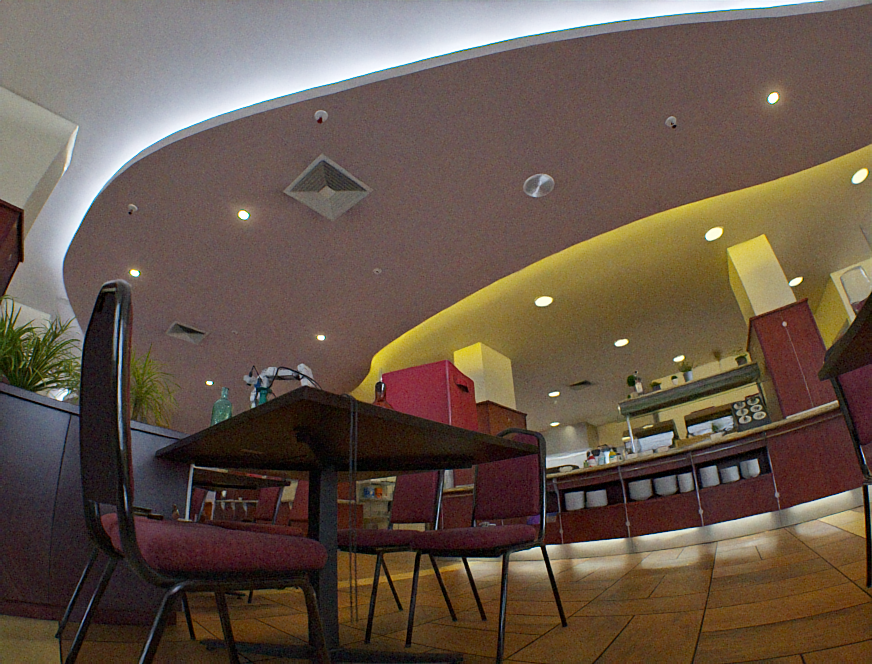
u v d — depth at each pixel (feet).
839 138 6.082
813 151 6.626
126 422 1.655
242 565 1.961
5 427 3.051
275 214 8.798
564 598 6.211
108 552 2.083
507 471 5.784
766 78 5.292
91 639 2.677
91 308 11.582
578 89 6.183
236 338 14.498
